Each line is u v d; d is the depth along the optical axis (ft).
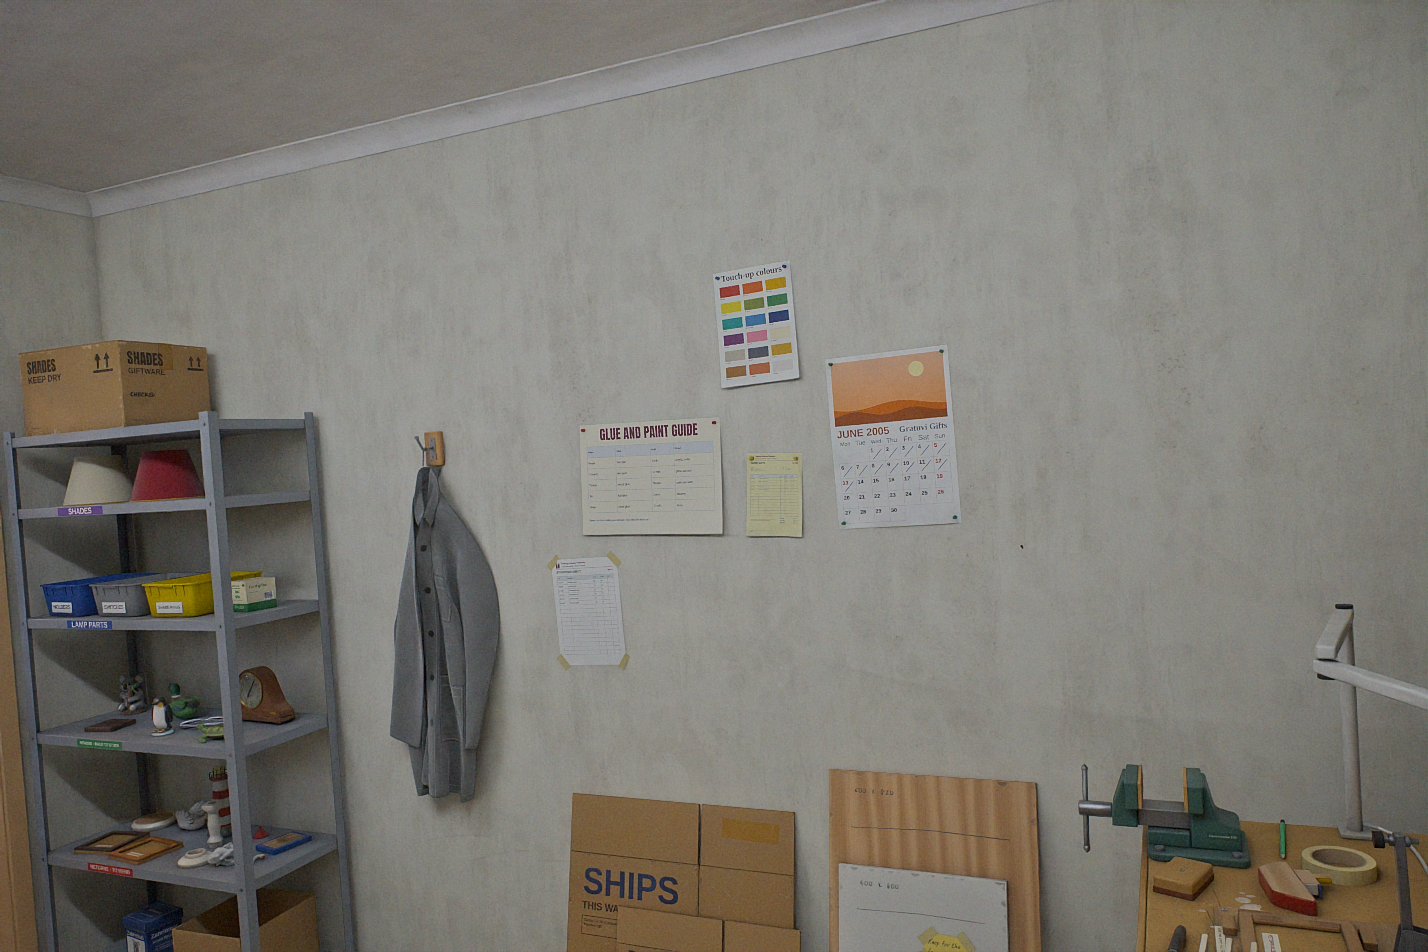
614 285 8.989
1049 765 7.726
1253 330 7.031
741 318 8.518
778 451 8.460
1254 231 6.997
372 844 10.439
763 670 8.617
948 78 7.756
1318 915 5.067
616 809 9.210
